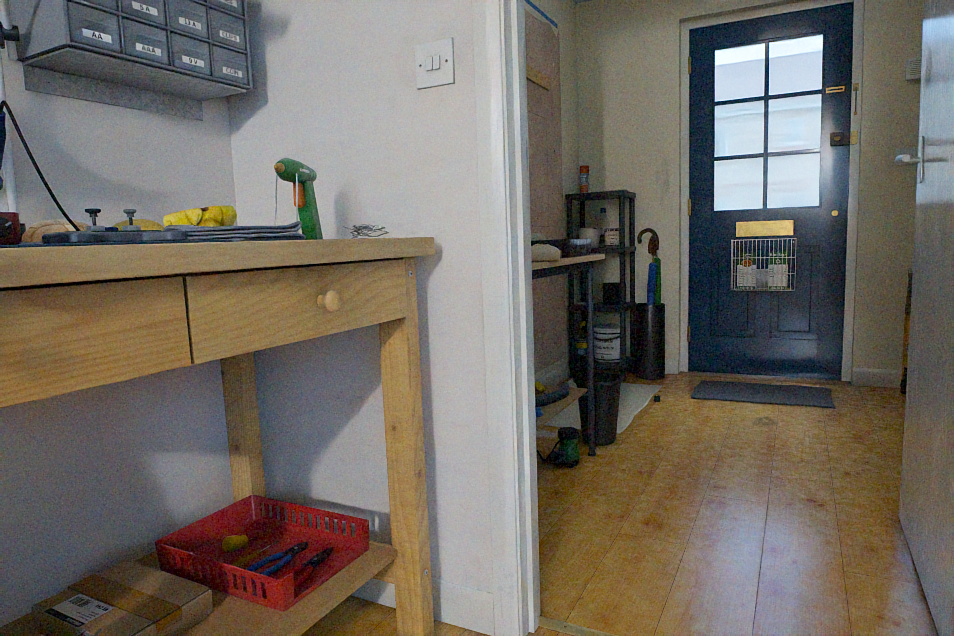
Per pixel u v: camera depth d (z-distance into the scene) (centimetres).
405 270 119.5
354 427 144.2
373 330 137.9
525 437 128.0
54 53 103.6
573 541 173.5
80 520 120.0
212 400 147.3
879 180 315.4
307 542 130.0
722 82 350.1
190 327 76.7
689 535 174.2
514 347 122.9
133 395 129.4
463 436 130.9
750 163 349.2
